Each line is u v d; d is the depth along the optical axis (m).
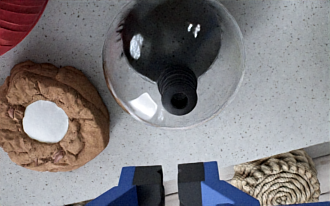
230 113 0.425
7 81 0.398
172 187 0.612
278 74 0.412
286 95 0.420
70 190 0.452
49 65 0.399
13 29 0.330
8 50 0.359
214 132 0.432
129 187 0.165
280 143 0.438
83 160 0.413
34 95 0.392
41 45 0.397
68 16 0.388
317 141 0.438
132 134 0.431
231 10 0.390
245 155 0.442
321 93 0.420
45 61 0.402
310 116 0.428
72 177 0.446
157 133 0.431
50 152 0.411
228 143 0.437
